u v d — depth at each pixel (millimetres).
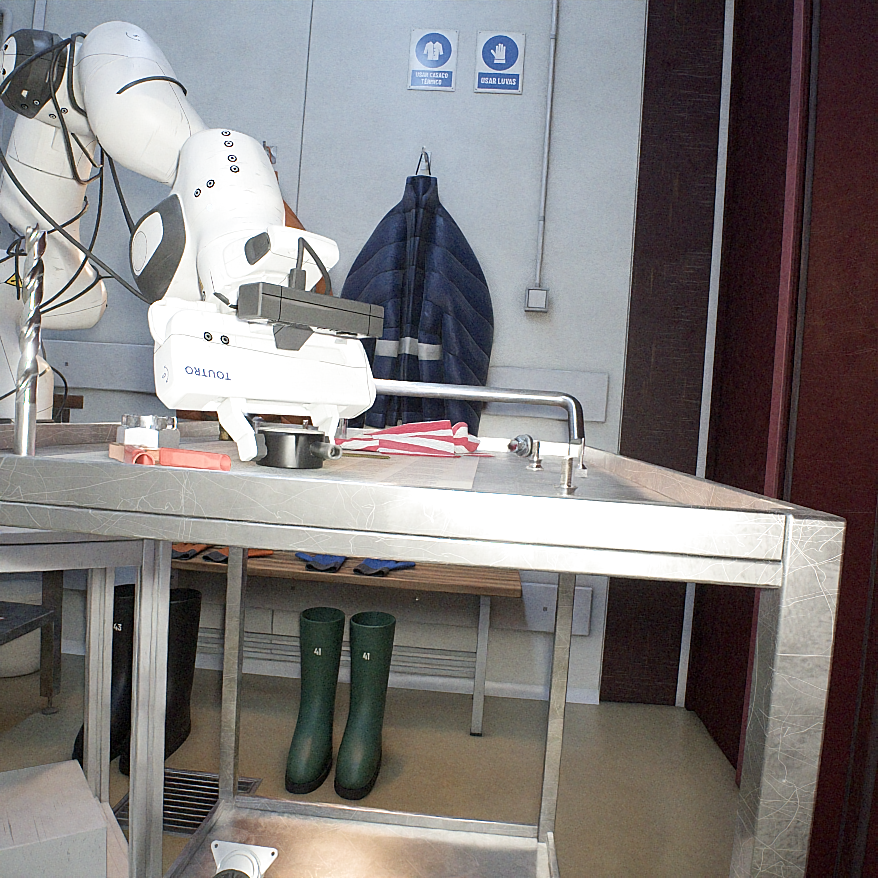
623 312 2355
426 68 2364
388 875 1032
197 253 629
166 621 1044
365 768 1708
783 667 297
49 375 1074
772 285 1911
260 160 652
